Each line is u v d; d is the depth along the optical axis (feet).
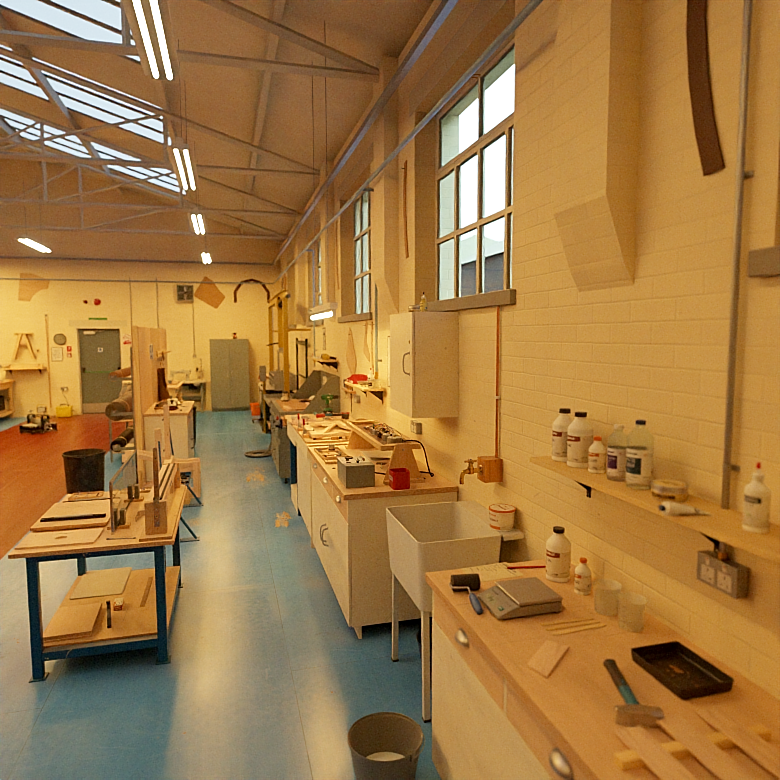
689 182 6.062
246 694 10.241
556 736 4.860
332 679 10.677
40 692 10.320
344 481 12.311
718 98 5.682
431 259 14.931
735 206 5.409
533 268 9.155
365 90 18.782
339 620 12.884
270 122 23.783
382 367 18.140
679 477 6.309
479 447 11.305
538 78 8.860
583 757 4.515
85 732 9.274
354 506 11.831
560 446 7.709
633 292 6.936
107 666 11.124
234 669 11.009
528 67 9.136
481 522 10.298
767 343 5.241
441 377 12.121
